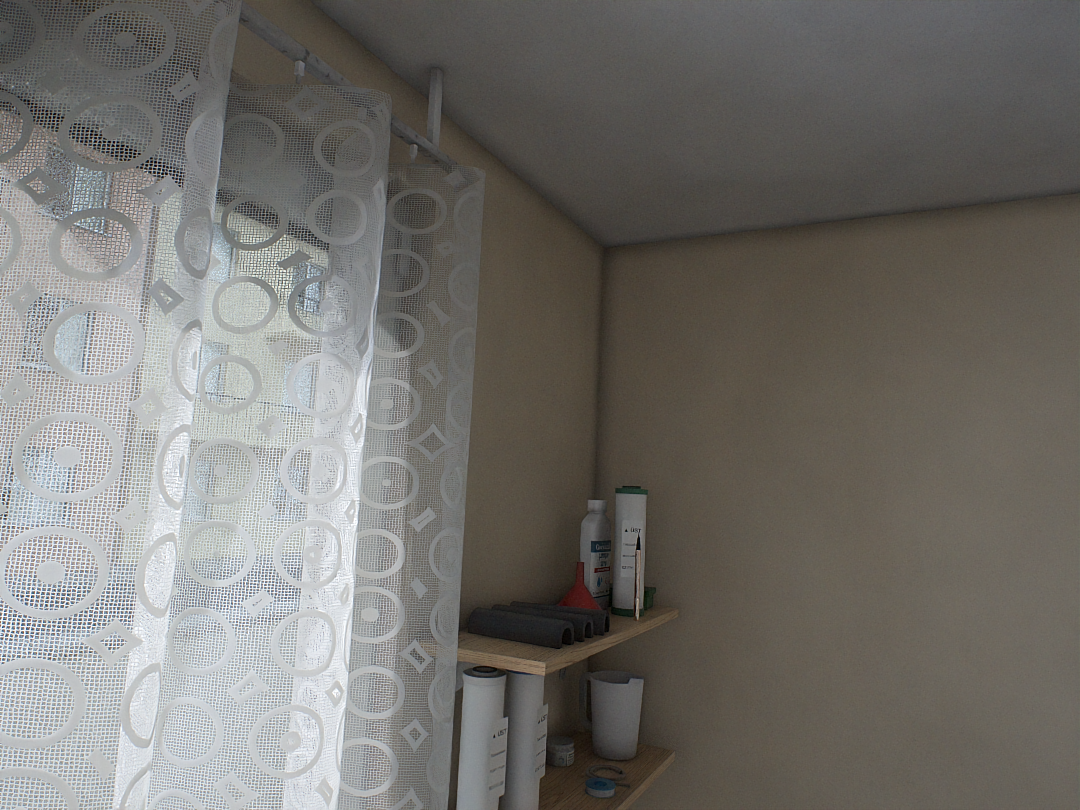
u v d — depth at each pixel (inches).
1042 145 47.27
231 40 25.60
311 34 36.64
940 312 57.09
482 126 48.39
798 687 58.32
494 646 43.08
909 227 58.87
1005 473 53.82
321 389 30.66
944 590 54.63
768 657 59.61
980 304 55.92
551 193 58.66
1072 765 49.96
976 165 50.42
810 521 59.46
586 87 43.15
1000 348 54.96
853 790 55.68
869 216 60.12
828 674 57.46
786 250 63.07
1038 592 52.03
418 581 36.97
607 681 61.71
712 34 37.68
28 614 22.18
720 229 64.62
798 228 62.84
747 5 35.35
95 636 22.24
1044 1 34.07
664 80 42.03
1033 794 50.72
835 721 56.82
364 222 31.89
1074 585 51.15
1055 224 54.36
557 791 51.07
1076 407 52.38
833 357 60.24
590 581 57.28
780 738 58.44
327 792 29.44
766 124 46.35
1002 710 52.11
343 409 30.79
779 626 59.53
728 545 62.16
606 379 69.17
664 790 62.02
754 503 61.63
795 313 62.06
